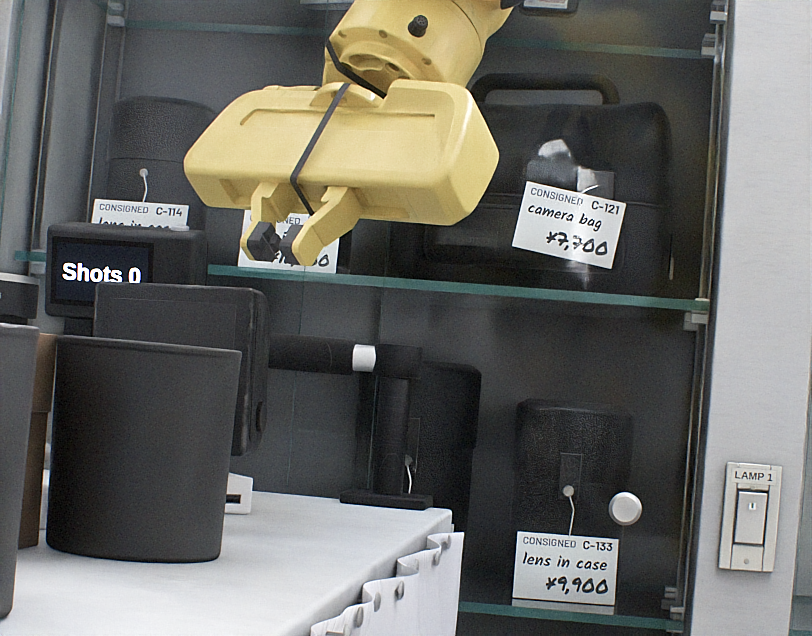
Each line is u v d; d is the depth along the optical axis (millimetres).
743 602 1210
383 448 1119
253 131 991
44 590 587
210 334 853
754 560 1205
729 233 1225
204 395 708
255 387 860
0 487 503
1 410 501
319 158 945
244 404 849
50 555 690
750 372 1218
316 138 949
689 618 1243
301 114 988
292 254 919
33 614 531
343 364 1124
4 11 1305
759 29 1230
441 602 1021
